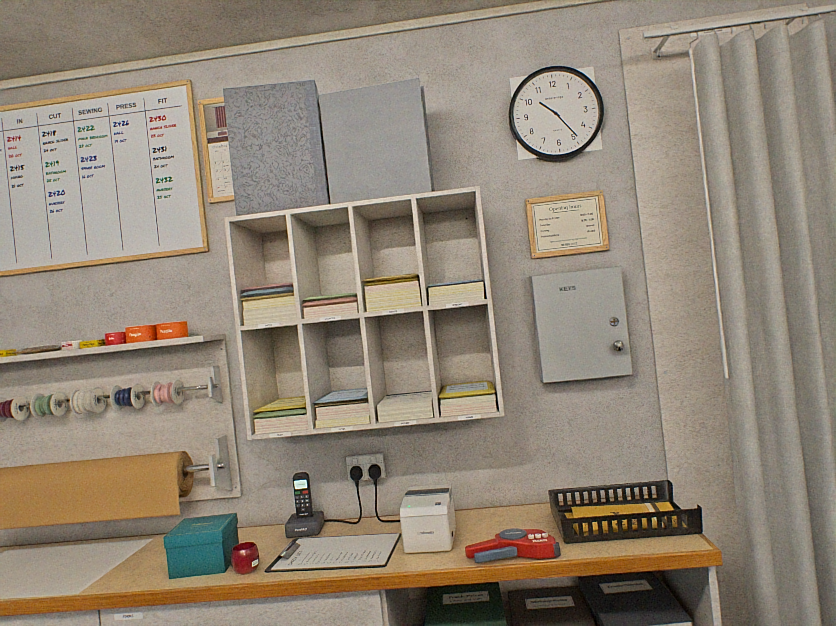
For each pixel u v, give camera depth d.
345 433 1.932
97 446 1.983
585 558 1.443
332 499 1.936
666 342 1.841
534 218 1.875
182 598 1.511
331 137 1.710
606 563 1.425
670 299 1.840
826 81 1.615
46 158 2.006
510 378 1.889
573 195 1.857
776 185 1.693
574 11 1.870
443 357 1.901
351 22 1.877
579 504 1.776
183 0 1.657
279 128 1.707
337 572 1.515
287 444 1.948
